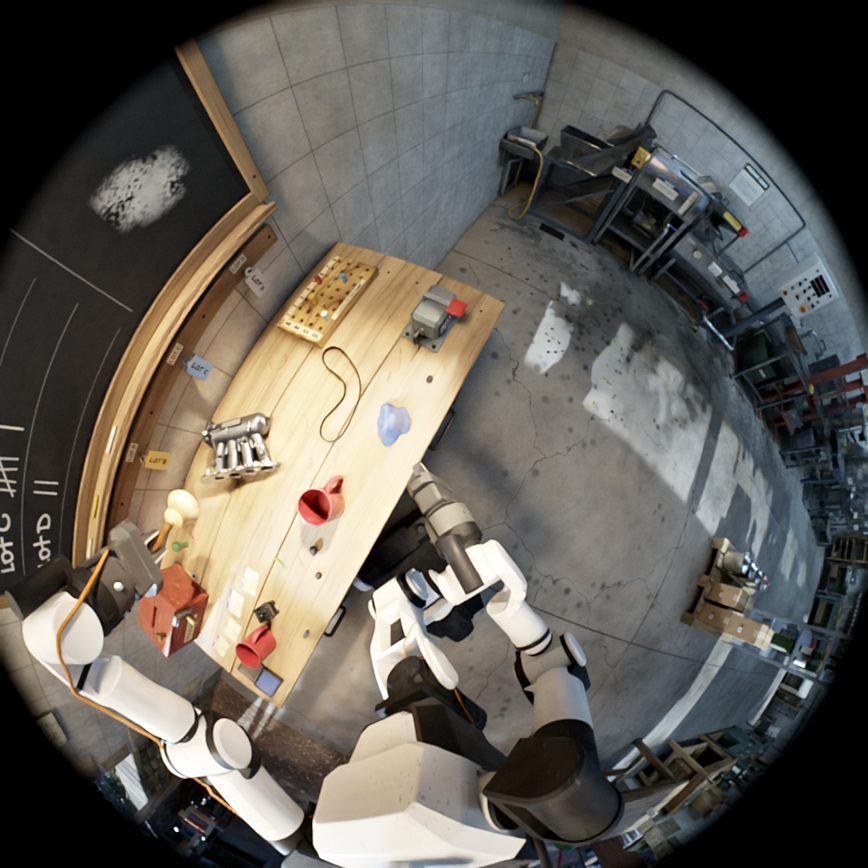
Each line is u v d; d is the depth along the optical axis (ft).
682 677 3.932
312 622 1.884
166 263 0.925
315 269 2.295
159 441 1.594
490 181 4.651
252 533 1.979
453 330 2.176
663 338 5.213
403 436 2.067
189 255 1.035
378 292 2.237
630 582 4.486
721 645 3.950
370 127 1.417
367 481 2.028
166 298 1.060
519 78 1.831
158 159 0.404
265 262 1.747
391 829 0.321
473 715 1.362
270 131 0.838
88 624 0.288
